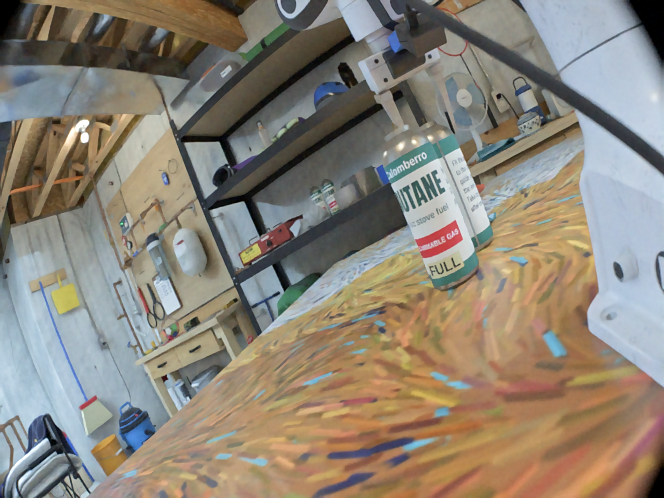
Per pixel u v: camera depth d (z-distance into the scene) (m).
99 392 2.547
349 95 1.399
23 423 2.143
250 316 1.834
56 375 2.224
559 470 0.107
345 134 1.911
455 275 0.397
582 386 0.139
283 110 2.003
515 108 1.540
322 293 0.918
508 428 0.154
